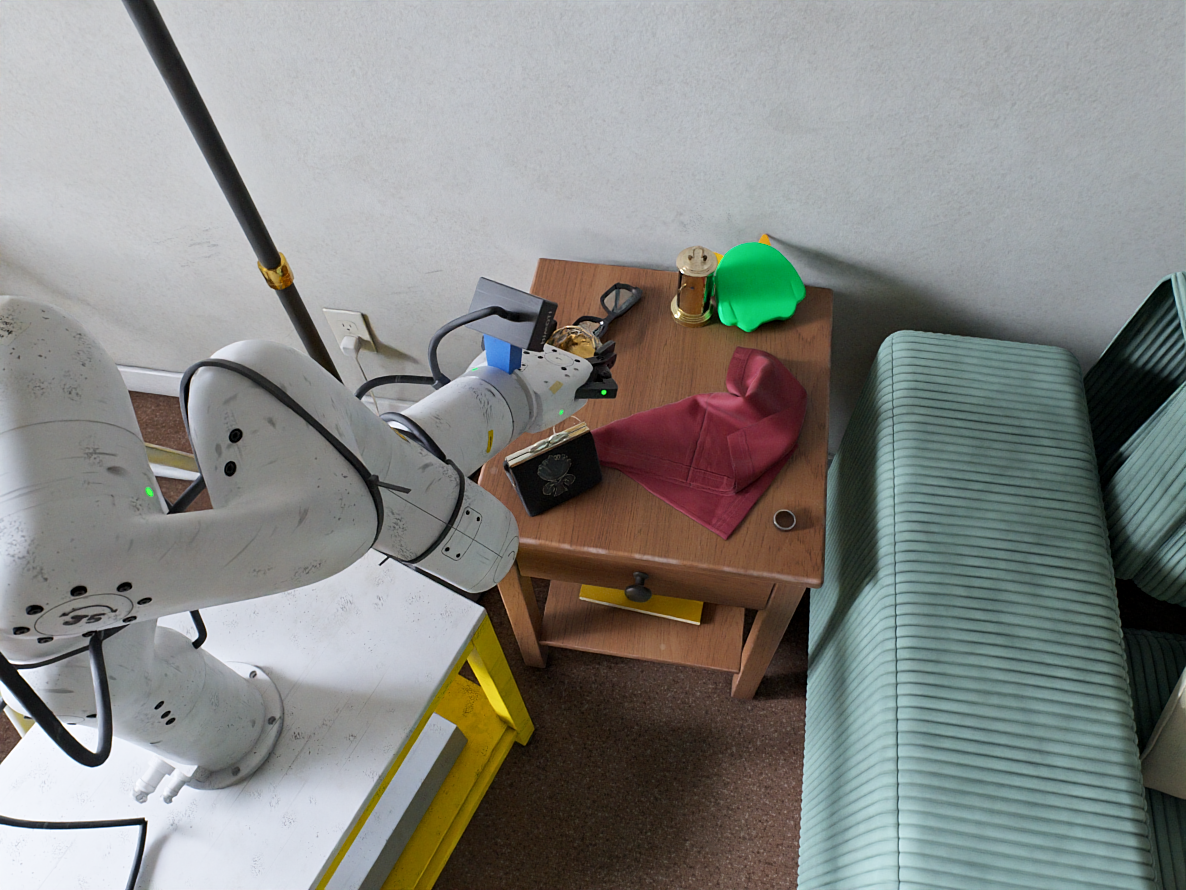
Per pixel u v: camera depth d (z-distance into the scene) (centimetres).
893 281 121.2
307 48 103.6
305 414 47.2
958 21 88.0
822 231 115.4
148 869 81.4
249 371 47.2
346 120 112.2
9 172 131.7
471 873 134.7
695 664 136.3
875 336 131.8
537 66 100.6
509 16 95.7
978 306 122.7
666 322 117.1
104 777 85.8
